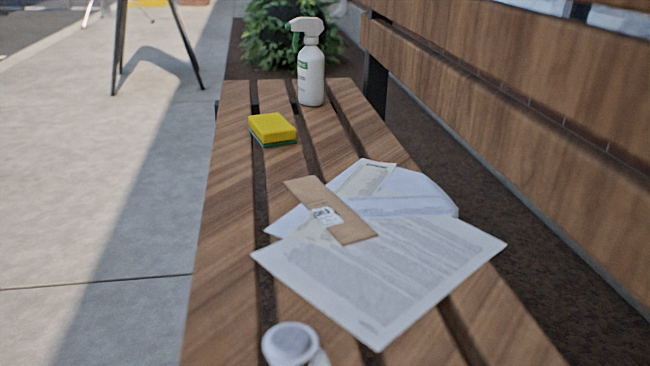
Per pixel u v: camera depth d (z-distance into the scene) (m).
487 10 0.614
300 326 0.479
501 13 0.580
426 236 0.644
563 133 0.496
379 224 0.669
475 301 0.531
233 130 0.987
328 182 0.785
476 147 0.666
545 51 0.498
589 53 0.433
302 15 3.083
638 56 0.379
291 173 0.812
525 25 0.531
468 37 0.671
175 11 2.552
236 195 0.738
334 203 0.713
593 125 0.433
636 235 0.391
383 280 0.559
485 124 0.636
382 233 0.649
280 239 0.633
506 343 0.476
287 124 0.935
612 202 0.415
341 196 0.739
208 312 0.507
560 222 0.489
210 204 0.712
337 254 0.603
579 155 0.455
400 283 0.554
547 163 0.505
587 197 0.446
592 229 0.442
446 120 0.765
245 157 0.867
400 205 0.717
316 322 0.497
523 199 1.662
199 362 0.447
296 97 1.231
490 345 0.473
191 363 0.446
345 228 0.651
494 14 0.597
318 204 0.709
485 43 0.624
